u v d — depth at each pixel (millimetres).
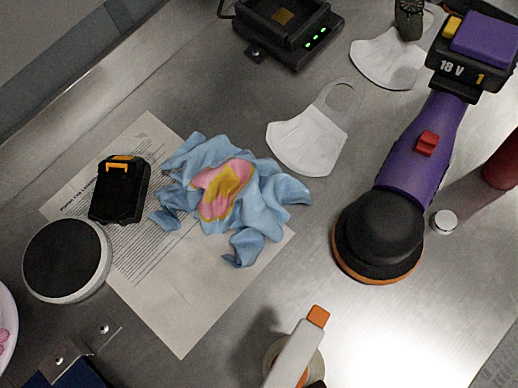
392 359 570
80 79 655
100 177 656
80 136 729
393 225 511
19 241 675
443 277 602
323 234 638
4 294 567
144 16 687
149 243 655
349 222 541
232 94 739
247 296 615
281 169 682
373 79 724
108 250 636
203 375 583
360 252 548
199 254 642
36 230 679
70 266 623
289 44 713
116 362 598
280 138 696
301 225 646
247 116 721
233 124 718
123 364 596
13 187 688
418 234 519
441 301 591
